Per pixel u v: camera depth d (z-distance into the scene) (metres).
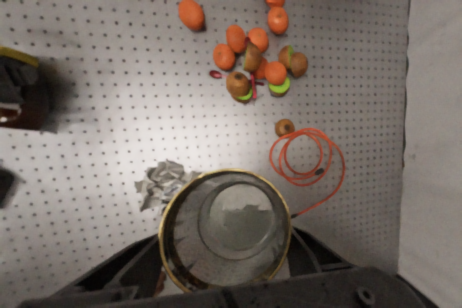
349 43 0.464
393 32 0.490
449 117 0.424
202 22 0.358
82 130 0.357
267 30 0.413
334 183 0.511
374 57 0.486
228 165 0.434
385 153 0.539
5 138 0.331
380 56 0.490
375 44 0.482
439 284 0.488
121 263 0.080
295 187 0.484
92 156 0.366
